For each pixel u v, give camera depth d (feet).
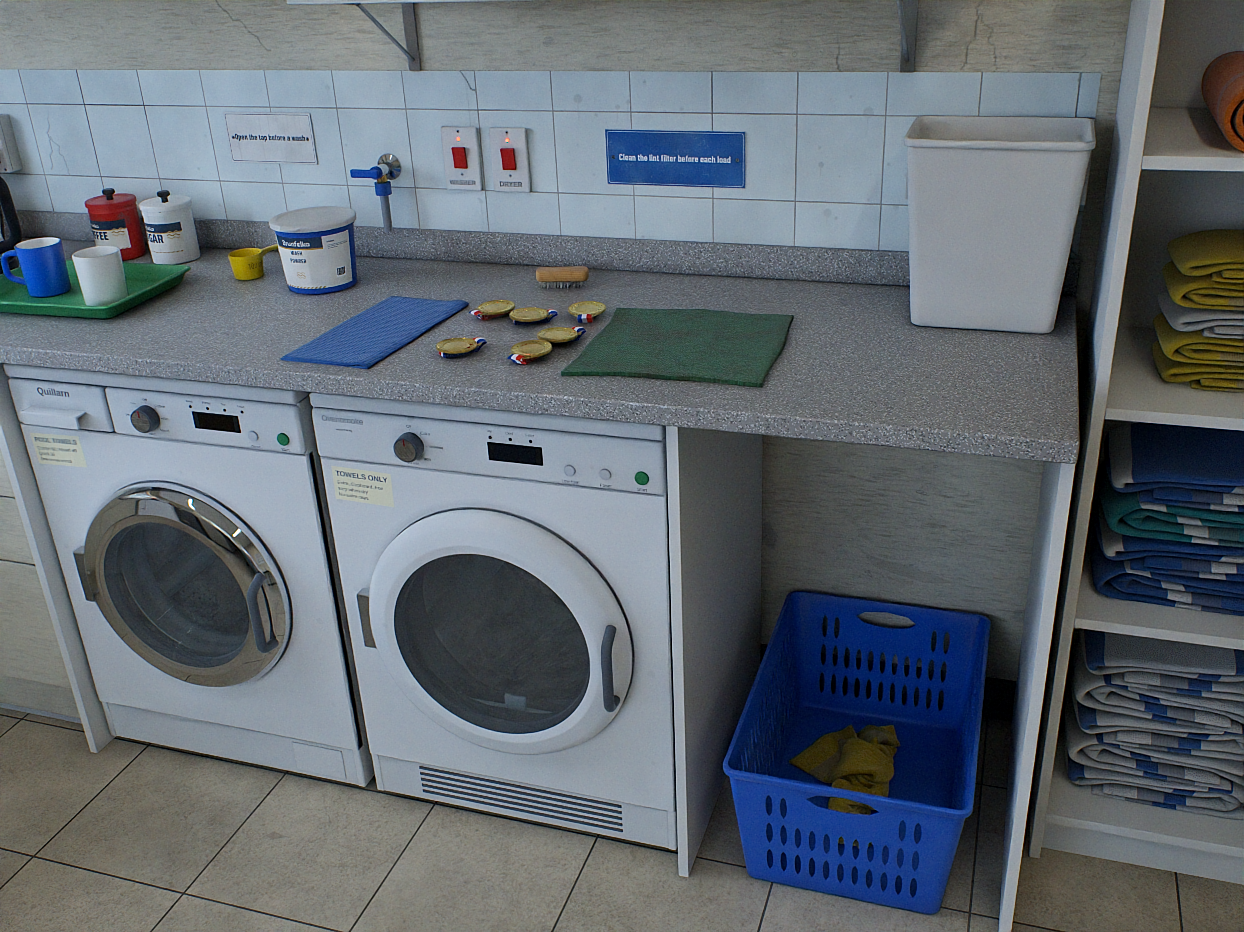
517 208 7.559
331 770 7.660
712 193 7.122
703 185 7.107
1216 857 6.667
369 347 6.353
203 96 7.920
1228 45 5.950
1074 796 6.907
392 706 7.220
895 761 7.720
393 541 6.559
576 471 6.057
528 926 6.638
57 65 8.178
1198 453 6.197
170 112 8.052
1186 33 5.985
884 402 5.452
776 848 6.672
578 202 7.413
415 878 6.996
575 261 7.532
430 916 6.733
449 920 6.701
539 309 6.710
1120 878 6.770
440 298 7.115
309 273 7.214
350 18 7.368
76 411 6.946
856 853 7.012
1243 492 5.914
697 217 7.215
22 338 6.776
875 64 6.532
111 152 8.340
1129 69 5.644
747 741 6.900
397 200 7.801
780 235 7.102
